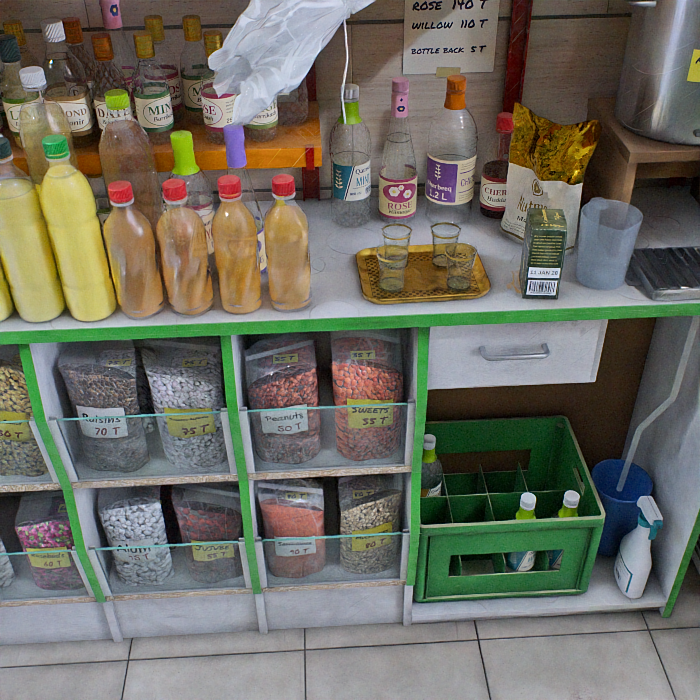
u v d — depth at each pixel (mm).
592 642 1941
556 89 1616
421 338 1445
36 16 1480
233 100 1389
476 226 1623
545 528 1816
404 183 1573
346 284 1463
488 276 1480
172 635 1965
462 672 1883
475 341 1470
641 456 2077
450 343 1470
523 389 2054
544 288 1405
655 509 1830
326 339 1828
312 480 2000
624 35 1562
